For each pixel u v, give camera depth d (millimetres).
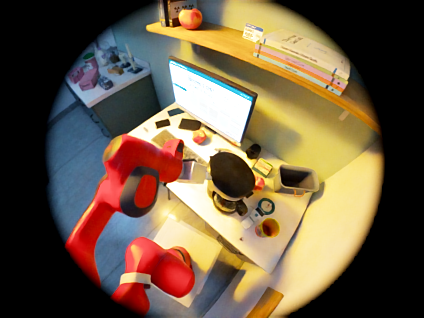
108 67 1170
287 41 378
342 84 330
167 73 1126
